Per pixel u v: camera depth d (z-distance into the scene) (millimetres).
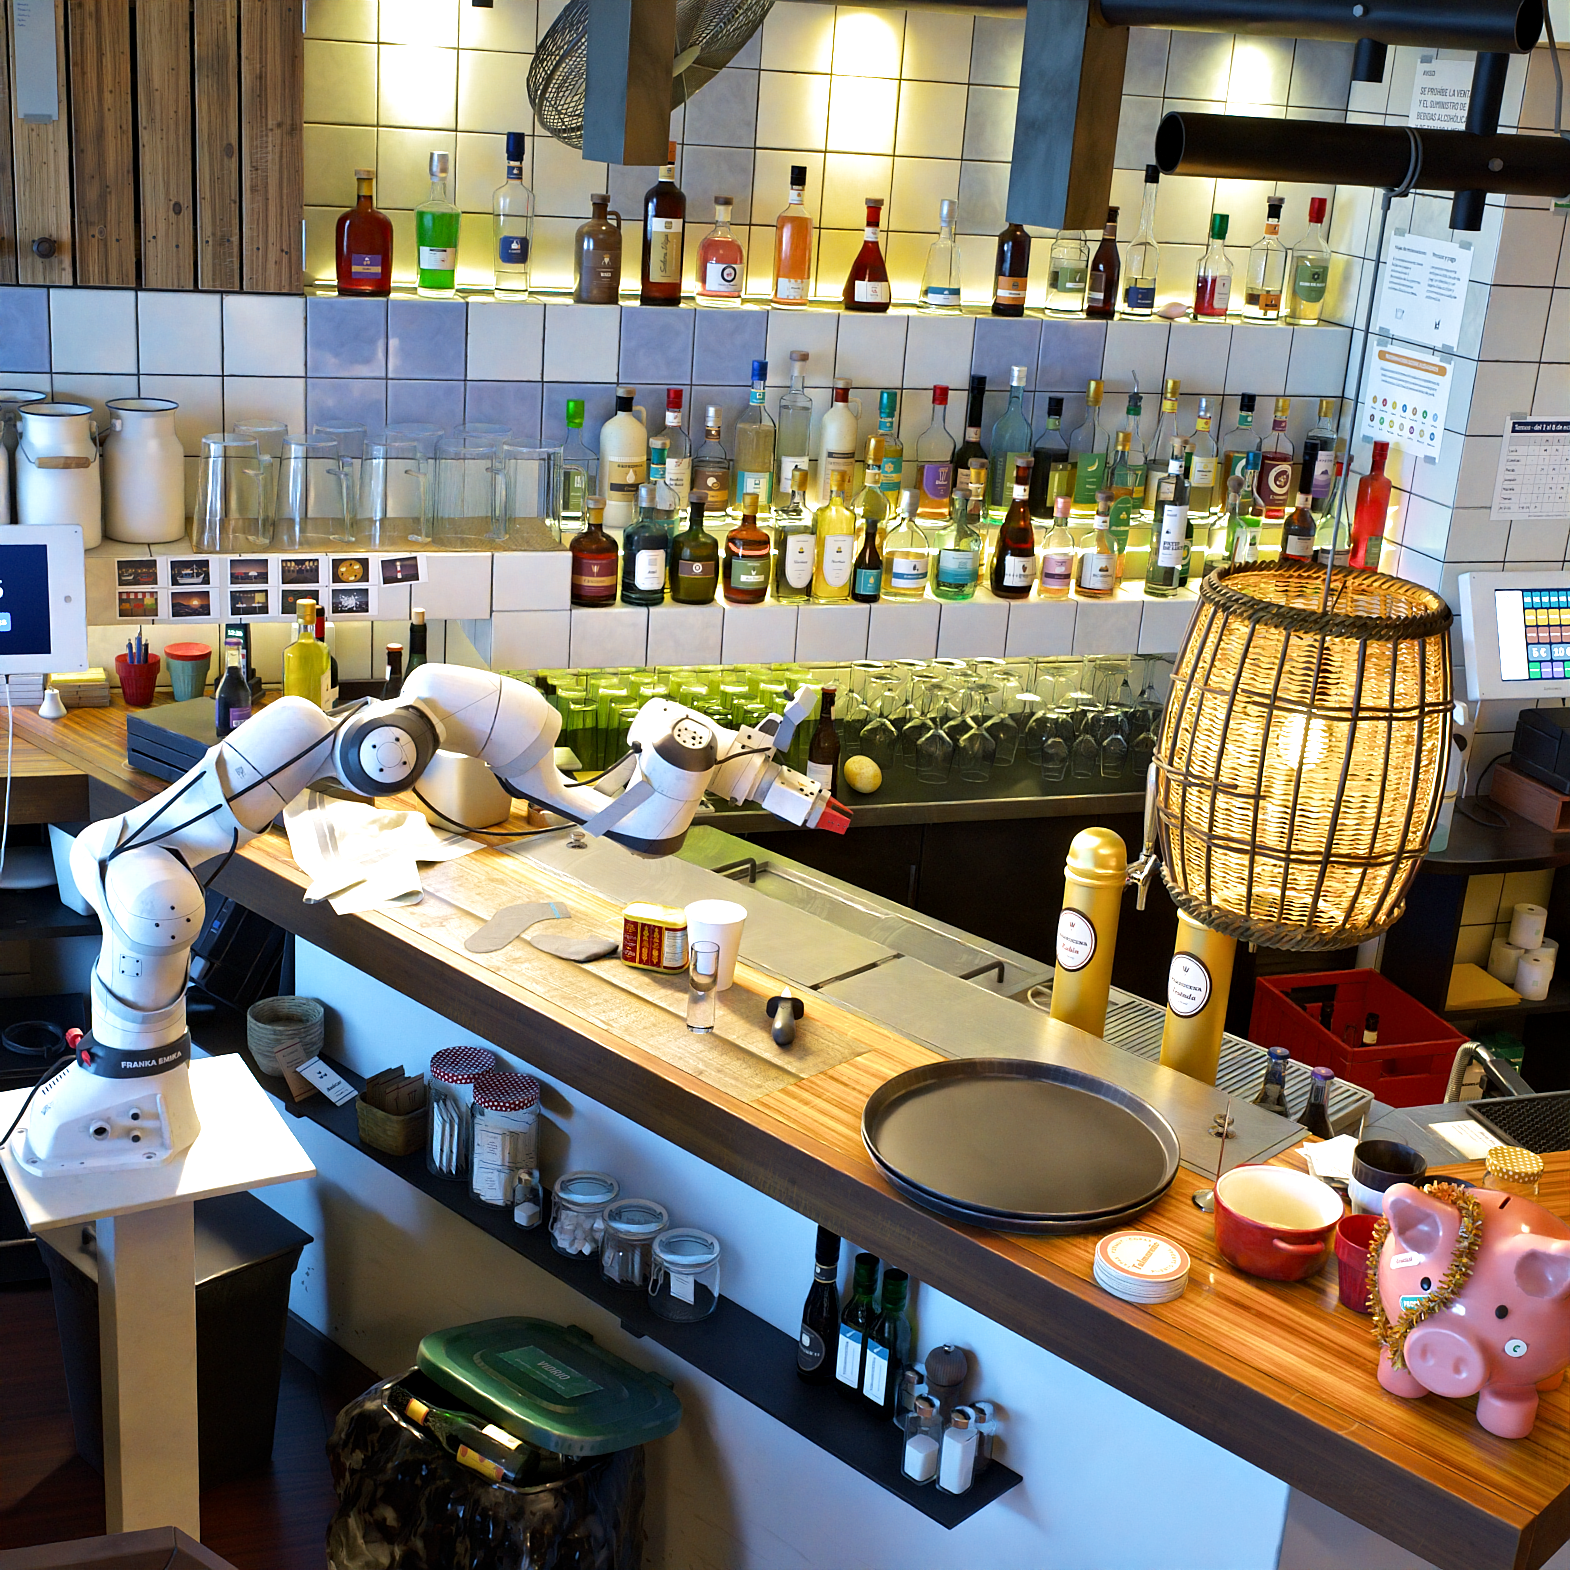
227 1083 2850
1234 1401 2316
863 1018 3090
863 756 4357
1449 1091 3573
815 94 4337
